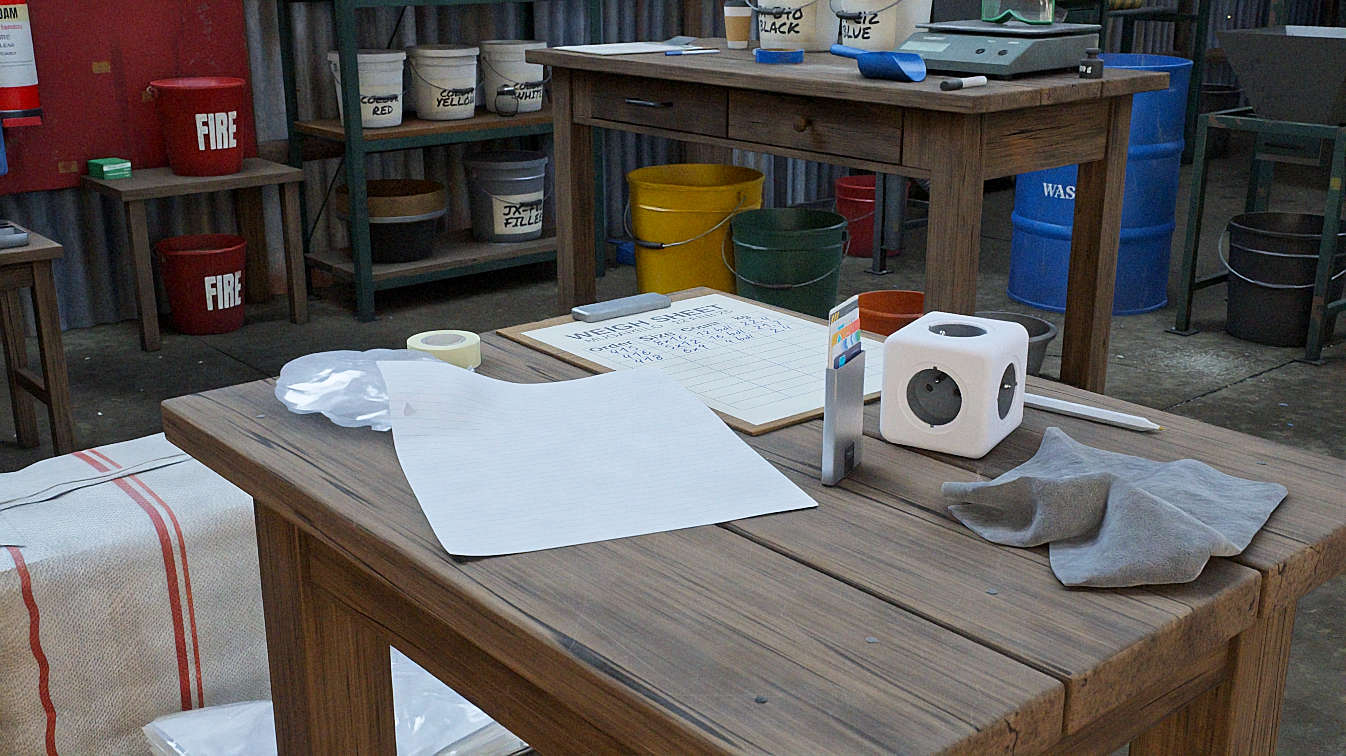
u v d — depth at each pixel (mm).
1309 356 3759
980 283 4611
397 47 4553
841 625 674
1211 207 5880
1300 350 3869
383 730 1053
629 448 901
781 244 3099
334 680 1014
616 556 749
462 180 4817
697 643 657
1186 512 786
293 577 981
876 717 595
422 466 874
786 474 862
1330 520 795
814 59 2995
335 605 957
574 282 3367
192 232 4255
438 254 4388
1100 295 2809
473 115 4376
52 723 1592
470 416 940
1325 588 2467
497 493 831
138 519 1630
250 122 4203
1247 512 789
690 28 5261
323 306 4326
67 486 1699
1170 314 4234
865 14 2937
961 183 2435
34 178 3841
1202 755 884
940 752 571
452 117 4303
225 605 1697
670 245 3290
